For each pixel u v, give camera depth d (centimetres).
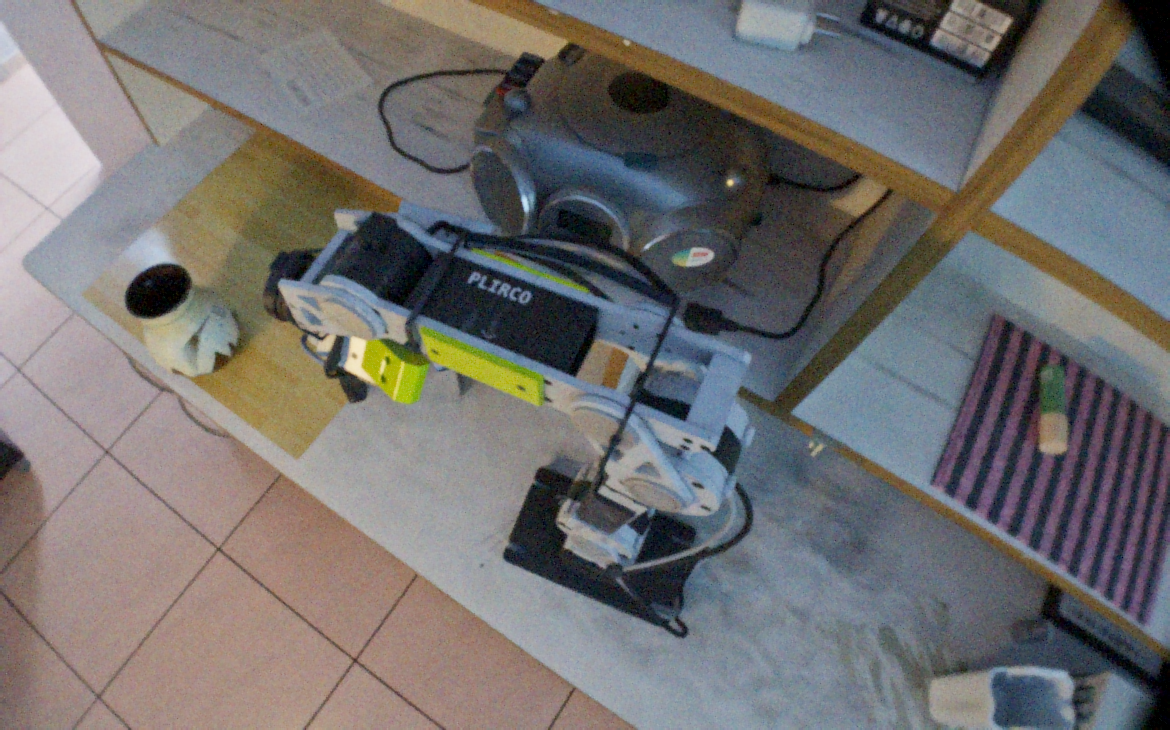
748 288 66.5
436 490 81.2
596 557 66.7
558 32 42.0
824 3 41.1
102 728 133.0
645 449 37.2
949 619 72.8
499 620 74.4
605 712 134.3
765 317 65.0
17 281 186.0
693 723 69.1
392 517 79.8
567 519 60.2
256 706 135.6
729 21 40.1
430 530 79.0
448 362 41.0
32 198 200.7
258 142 107.7
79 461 160.6
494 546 78.1
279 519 153.6
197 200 102.4
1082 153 35.4
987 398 60.1
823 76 37.8
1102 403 59.6
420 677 138.1
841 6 41.0
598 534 58.4
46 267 97.7
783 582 75.5
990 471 56.9
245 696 136.5
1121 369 61.7
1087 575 52.2
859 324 46.2
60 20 127.4
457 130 76.9
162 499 156.1
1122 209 33.5
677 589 74.5
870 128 35.9
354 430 84.9
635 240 59.0
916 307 65.3
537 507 78.9
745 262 67.9
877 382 61.6
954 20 35.2
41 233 193.9
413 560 77.5
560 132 57.7
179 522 153.6
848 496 79.8
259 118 78.6
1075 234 32.6
